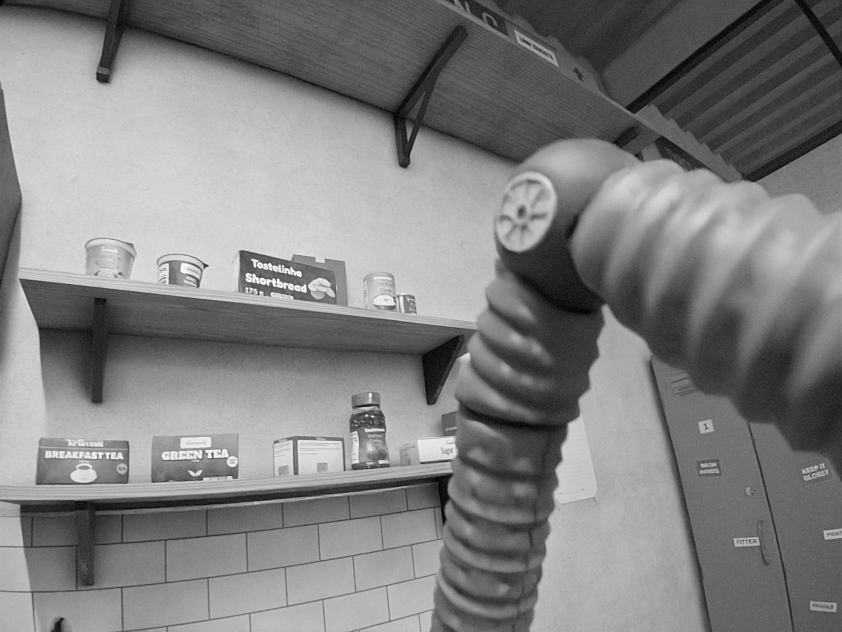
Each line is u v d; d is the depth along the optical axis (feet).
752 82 9.703
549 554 4.179
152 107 3.504
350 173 4.437
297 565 2.955
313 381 3.501
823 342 0.488
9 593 2.027
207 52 3.984
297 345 3.468
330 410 3.497
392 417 3.772
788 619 4.293
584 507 4.636
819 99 10.353
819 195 5.753
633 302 0.723
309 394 3.448
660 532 5.195
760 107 10.826
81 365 2.670
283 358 3.432
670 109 10.463
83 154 3.076
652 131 5.773
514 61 4.564
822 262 0.508
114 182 3.147
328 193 4.204
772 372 0.549
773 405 0.576
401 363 4.004
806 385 0.506
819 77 9.636
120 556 2.426
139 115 3.419
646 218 0.689
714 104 10.376
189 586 2.569
